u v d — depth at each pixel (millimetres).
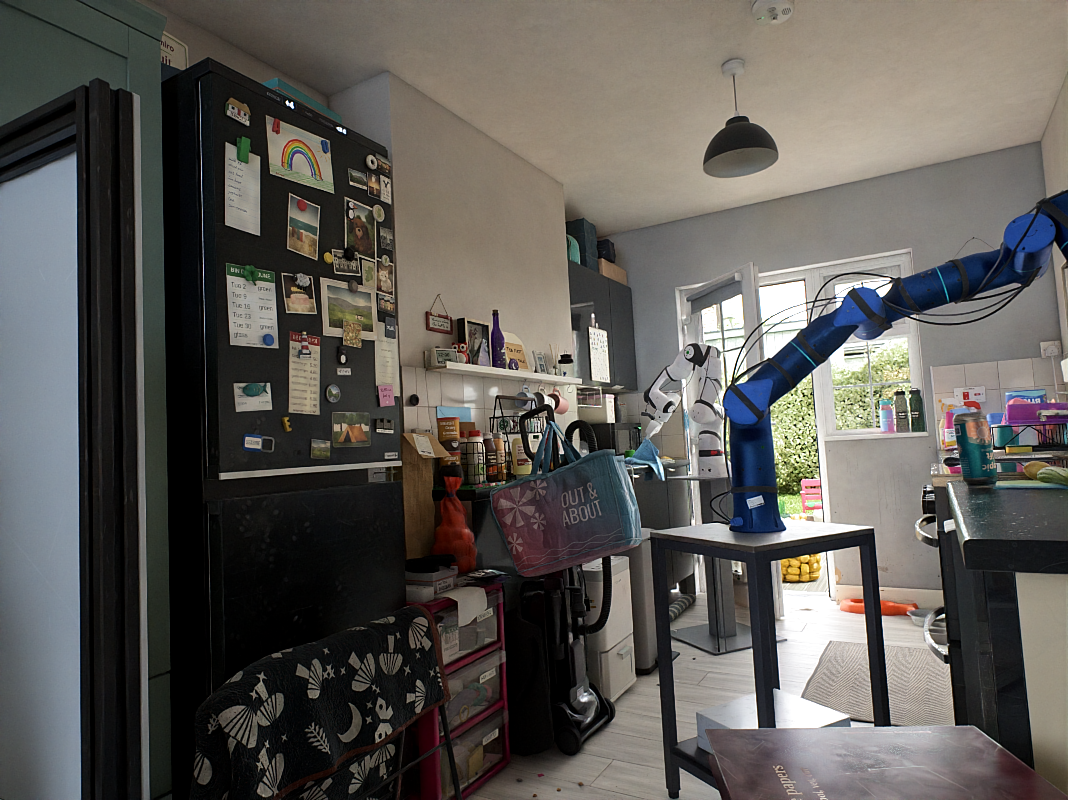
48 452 605
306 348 1737
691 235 4652
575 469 2289
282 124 1738
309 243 1784
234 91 1621
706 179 3989
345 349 1855
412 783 1957
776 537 1814
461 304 2976
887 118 3322
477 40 2511
